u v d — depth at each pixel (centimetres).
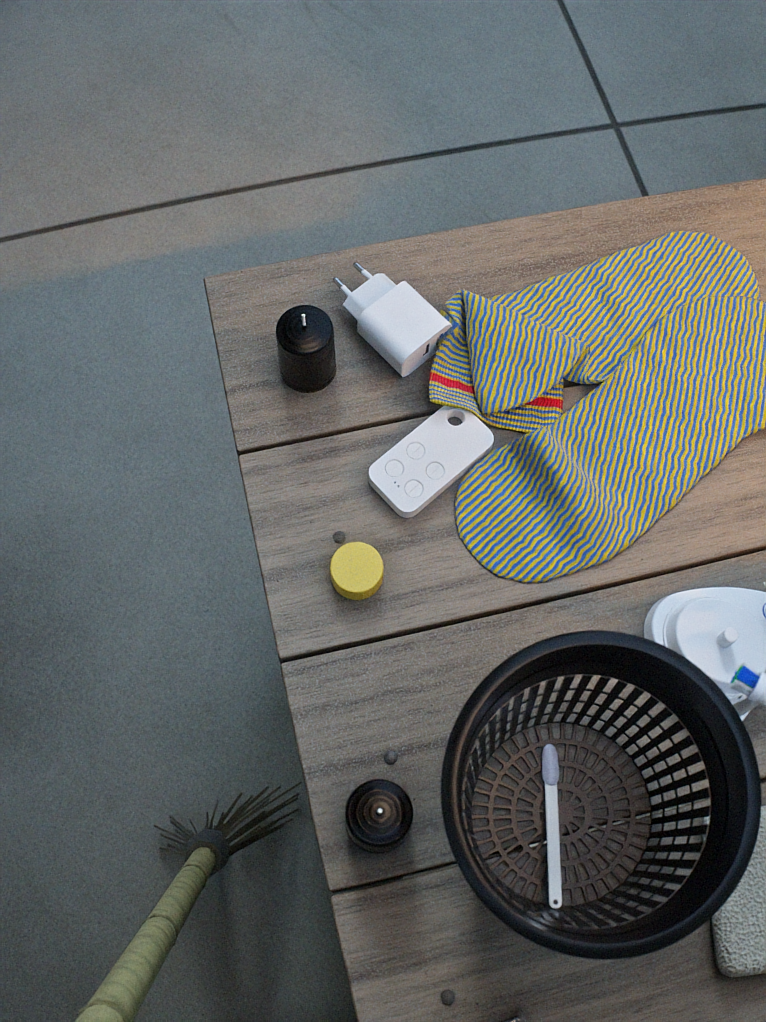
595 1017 54.5
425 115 179.2
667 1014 54.6
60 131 177.6
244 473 65.9
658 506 65.1
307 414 67.4
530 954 55.8
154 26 186.7
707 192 74.2
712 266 71.6
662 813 56.9
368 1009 54.7
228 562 149.7
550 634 62.4
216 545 150.6
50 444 156.0
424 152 176.2
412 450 65.4
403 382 68.3
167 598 147.7
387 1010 54.7
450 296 70.6
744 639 59.8
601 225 72.9
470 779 55.0
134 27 186.7
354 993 55.0
